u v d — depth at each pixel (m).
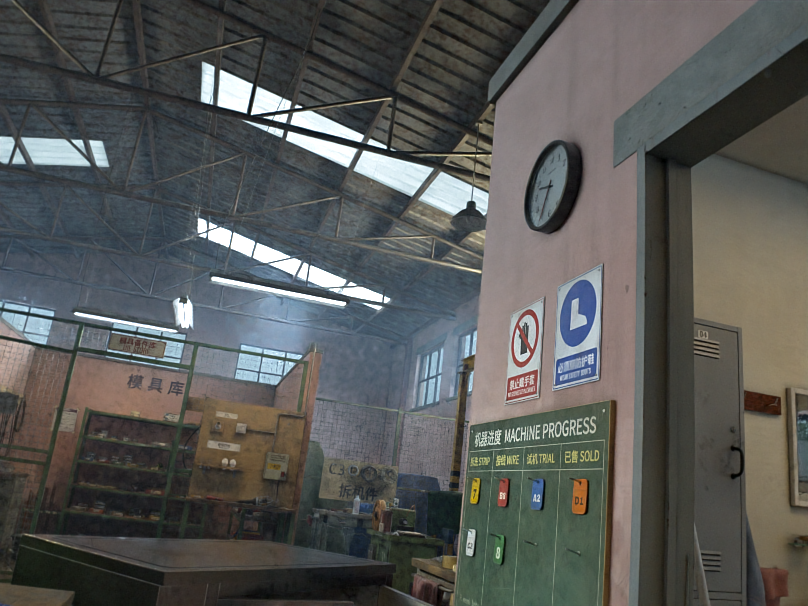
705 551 1.971
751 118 1.451
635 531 1.404
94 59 8.535
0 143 10.387
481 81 7.034
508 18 6.145
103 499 8.251
